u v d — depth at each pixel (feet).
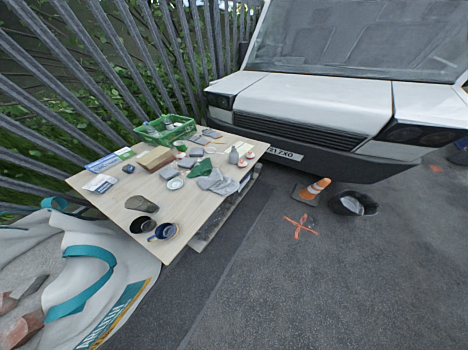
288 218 4.344
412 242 3.770
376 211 3.708
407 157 3.056
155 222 2.166
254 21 5.429
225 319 2.849
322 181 3.838
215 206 2.386
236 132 4.743
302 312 2.886
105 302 2.082
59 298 1.678
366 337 2.630
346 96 3.362
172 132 3.404
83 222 2.691
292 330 2.715
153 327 2.796
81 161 3.175
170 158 3.160
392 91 3.383
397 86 3.521
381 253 3.603
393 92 3.308
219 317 2.871
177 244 1.968
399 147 2.913
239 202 4.812
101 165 3.012
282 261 3.543
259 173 5.773
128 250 2.804
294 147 4.040
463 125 2.313
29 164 2.552
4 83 1.962
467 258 3.478
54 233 3.037
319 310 2.899
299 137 3.712
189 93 4.631
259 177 5.614
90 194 2.647
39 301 2.317
